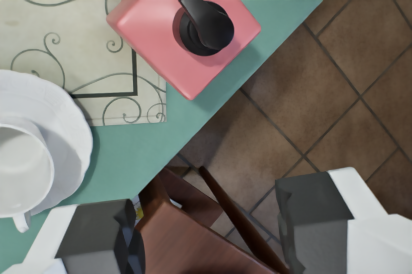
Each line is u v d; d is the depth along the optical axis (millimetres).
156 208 518
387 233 57
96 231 68
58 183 401
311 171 1421
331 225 62
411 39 1381
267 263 809
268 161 1360
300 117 1345
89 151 395
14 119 346
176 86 294
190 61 286
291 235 66
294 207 67
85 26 381
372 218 61
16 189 362
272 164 1368
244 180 1355
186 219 528
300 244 64
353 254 63
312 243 64
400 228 58
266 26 433
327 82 1336
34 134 322
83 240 66
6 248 423
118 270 65
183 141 445
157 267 537
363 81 1375
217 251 557
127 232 75
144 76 410
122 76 404
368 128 1438
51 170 330
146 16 271
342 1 1267
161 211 515
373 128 1444
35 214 398
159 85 417
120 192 441
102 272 65
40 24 370
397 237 56
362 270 62
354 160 1461
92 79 397
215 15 230
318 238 64
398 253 55
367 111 1415
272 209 1421
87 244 65
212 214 1076
